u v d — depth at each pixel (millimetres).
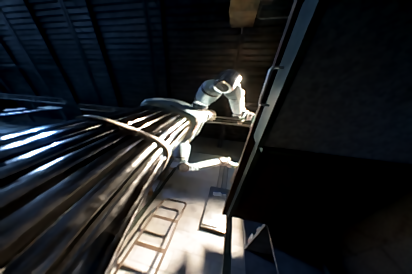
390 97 310
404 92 300
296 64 308
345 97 330
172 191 2119
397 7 237
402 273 501
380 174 536
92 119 394
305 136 411
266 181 706
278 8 2373
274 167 640
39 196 177
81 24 3259
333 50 287
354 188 604
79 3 3045
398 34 254
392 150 376
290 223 879
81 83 4273
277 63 406
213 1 2501
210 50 2989
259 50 2791
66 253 157
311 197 698
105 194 211
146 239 1454
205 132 4311
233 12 1503
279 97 356
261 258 1312
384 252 563
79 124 359
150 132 420
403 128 340
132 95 4136
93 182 236
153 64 2848
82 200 190
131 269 1215
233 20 1684
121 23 3052
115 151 296
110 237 181
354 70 298
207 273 1213
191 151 3424
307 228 868
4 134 257
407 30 249
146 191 293
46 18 3400
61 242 149
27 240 151
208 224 1545
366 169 538
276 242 868
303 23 292
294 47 314
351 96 326
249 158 632
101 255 164
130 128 394
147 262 1267
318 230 797
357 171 552
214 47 2911
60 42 3682
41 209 165
